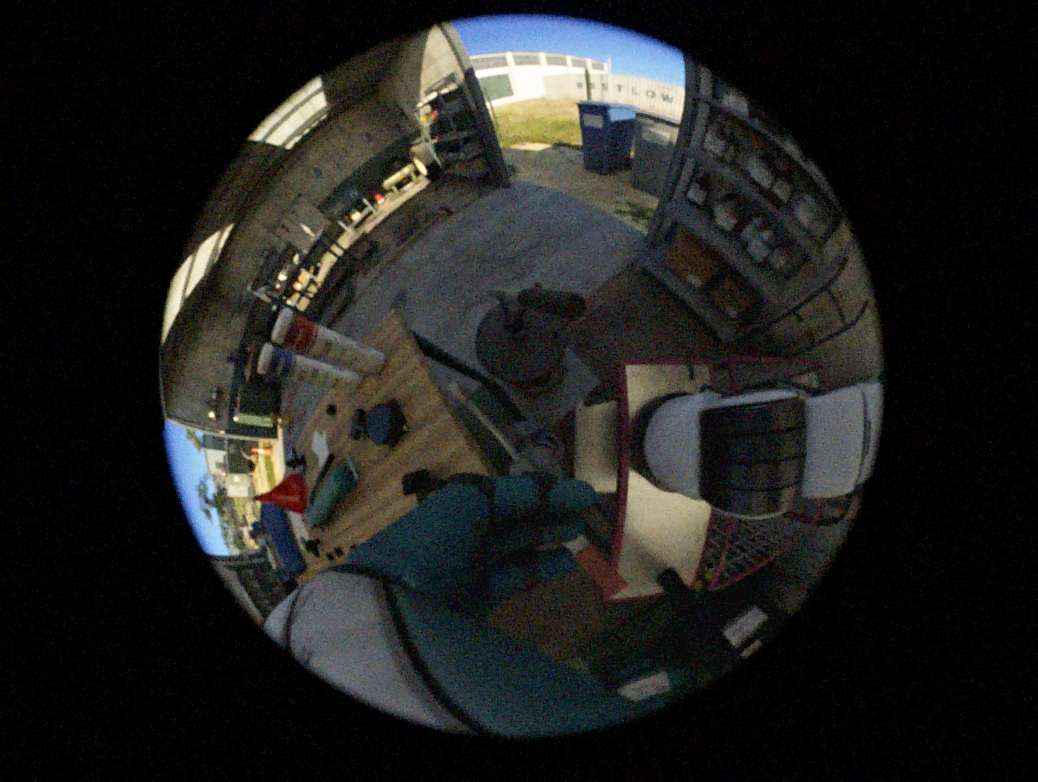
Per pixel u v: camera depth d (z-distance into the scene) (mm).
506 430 271
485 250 1645
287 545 290
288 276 1393
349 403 385
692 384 295
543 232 1564
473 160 1603
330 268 2704
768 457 74
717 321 939
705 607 392
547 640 718
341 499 306
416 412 335
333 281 2007
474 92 659
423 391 343
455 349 1431
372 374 385
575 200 1624
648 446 245
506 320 482
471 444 310
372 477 325
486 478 57
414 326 1590
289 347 2462
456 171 1905
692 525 230
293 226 1820
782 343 692
